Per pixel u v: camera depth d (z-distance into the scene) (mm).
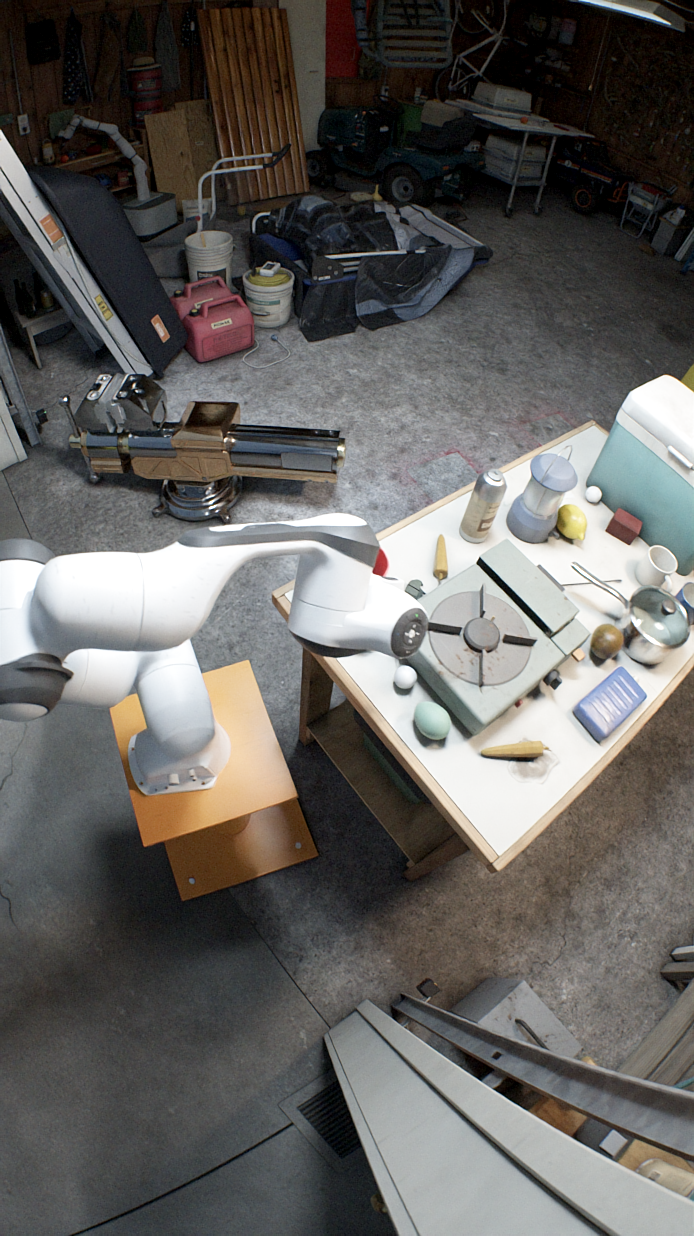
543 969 1526
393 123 4481
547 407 3013
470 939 1576
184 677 860
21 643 550
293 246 3579
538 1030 1175
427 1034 1411
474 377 3094
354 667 1103
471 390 3018
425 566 1246
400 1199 374
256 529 649
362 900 1628
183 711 827
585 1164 268
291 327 3234
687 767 1921
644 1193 201
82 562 555
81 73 3027
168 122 3679
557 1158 296
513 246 4400
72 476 2455
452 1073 597
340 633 720
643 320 3899
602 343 3548
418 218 3683
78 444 2217
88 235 1956
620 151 5174
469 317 3499
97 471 2261
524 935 1586
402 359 3125
